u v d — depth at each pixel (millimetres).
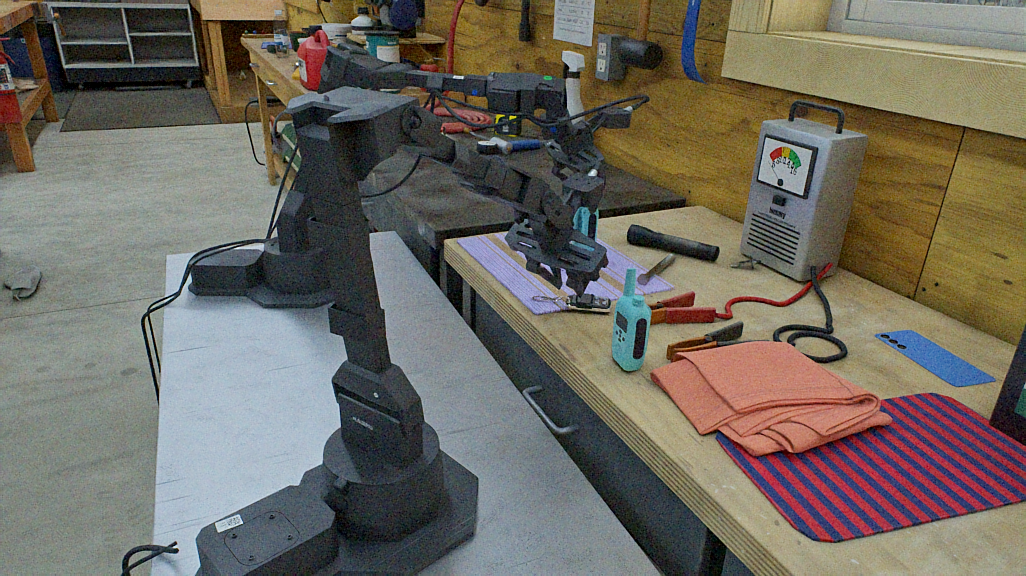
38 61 5827
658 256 1274
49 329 2759
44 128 5816
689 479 725
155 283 3171
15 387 2390
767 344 903
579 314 1050
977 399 872
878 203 1180
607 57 1735
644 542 866
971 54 1026
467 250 1262
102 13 7458
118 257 3427
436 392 1001
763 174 1199
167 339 1116
